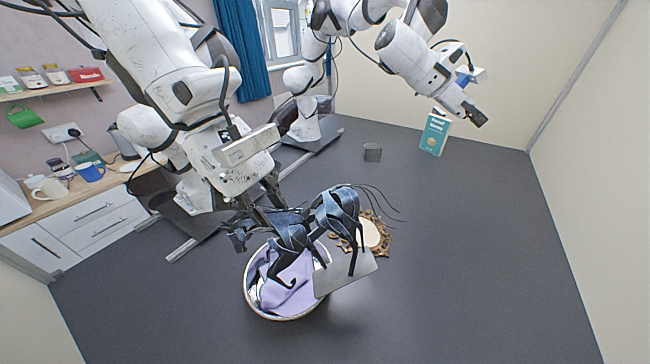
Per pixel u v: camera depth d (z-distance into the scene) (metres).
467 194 0.852
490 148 1.171
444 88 0.495
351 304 0.518
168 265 0.605
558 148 0.859
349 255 0.469
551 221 0.730
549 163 0.887
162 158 1.376
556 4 0.831
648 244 0.416
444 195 0.848
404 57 0.447
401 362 0.426
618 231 0.488
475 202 0.813
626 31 0.688
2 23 0.970
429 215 0.759
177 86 0.222
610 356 0.412
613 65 0.697
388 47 0.442
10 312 0.368
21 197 0.973
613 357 0.406
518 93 1.037
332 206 0.337
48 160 1.145
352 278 0.419
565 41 0.870
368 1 0.576
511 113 1.094
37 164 1.197
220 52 0.337
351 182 0.923
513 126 1.118
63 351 0.399
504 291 0.539
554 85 0.956
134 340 0.458
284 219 0.344
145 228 0.718
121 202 1.231
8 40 0.998
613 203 0.526
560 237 0.671
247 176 0.301
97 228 1.171
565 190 0.727
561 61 0.906
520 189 0.876
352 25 0.646
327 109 2.496
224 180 0.276
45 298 0.500
